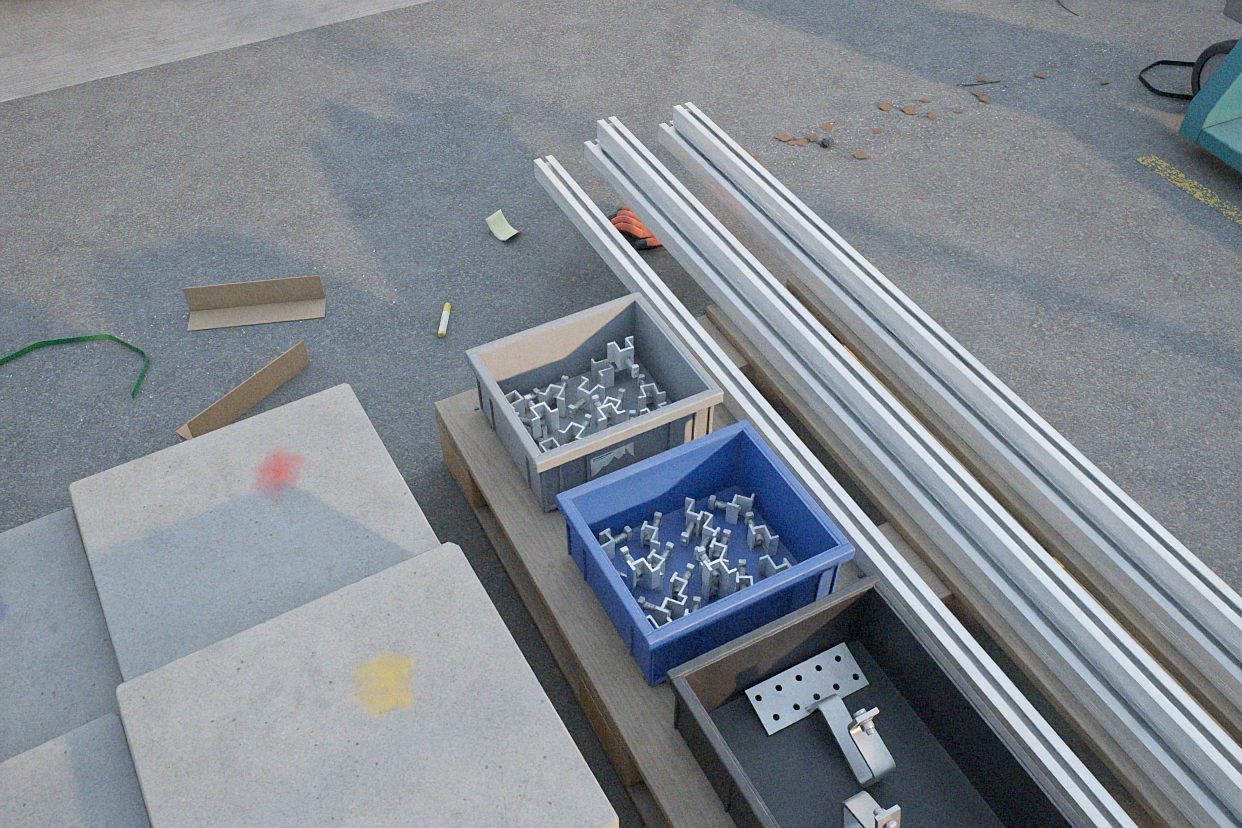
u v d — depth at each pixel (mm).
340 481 1463
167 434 1887
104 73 2768
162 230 2301
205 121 2605
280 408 1560
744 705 1351
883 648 1362
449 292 2154
